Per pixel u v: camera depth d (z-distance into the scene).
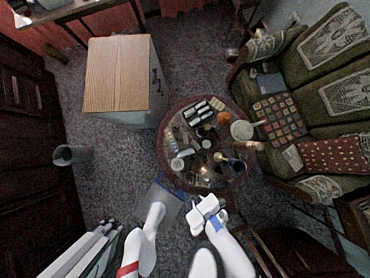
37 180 1.051
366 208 0.740
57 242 1.043
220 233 0.310
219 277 0.197
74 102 1.524
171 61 1.554
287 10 1.035
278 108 1.006
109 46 0.728
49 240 0.996
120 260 1.306
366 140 0.664
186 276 0.218
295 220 1.309
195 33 1.593
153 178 1.398
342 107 0.721
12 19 1.138
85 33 1.444
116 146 1.449
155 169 1.409
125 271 0.372
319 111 0.844
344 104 0.709
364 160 0.677
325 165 0.814
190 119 0.696
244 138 0.454
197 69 1.533
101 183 1.405
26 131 1.083
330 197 0.753
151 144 1.442
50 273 0.728
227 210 0.904
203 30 1.595
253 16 1.394
